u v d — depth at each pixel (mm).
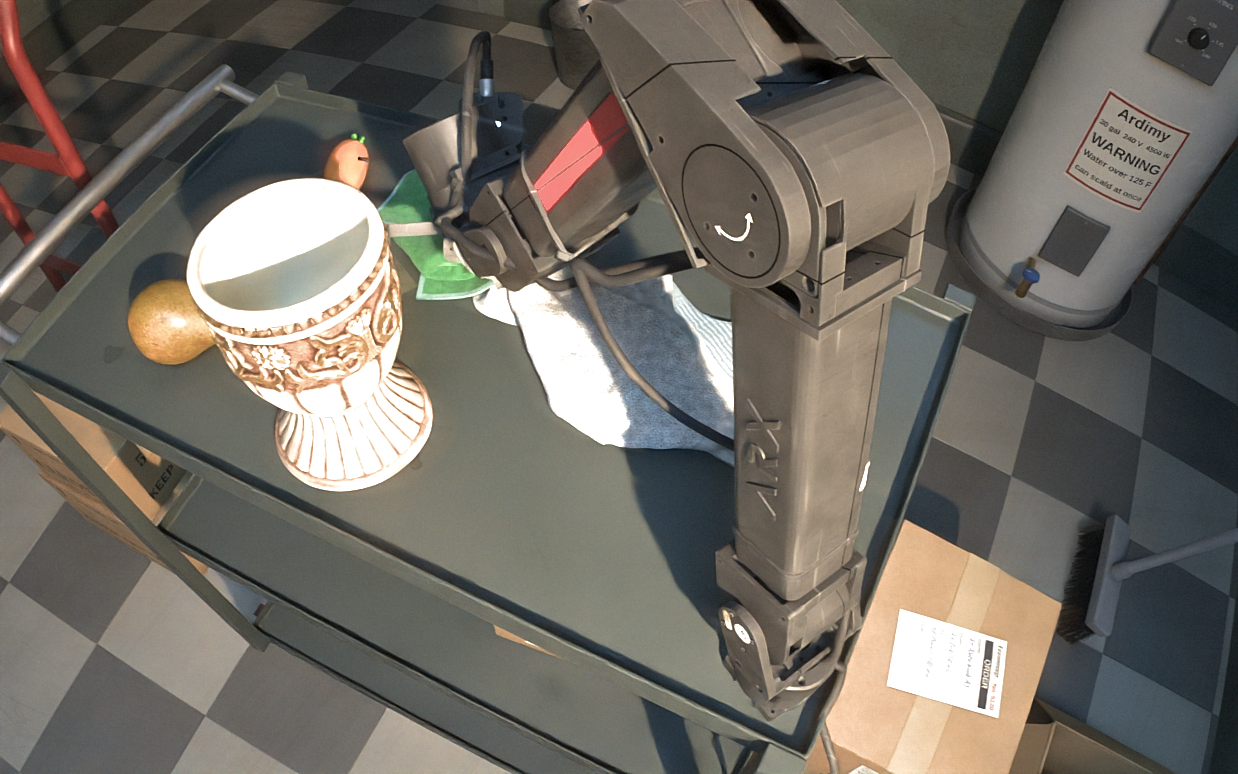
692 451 637
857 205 242
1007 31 1633
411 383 635
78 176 858
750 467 380
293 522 624
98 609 1523
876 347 315
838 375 312
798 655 505
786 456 348
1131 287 1837
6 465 1650
